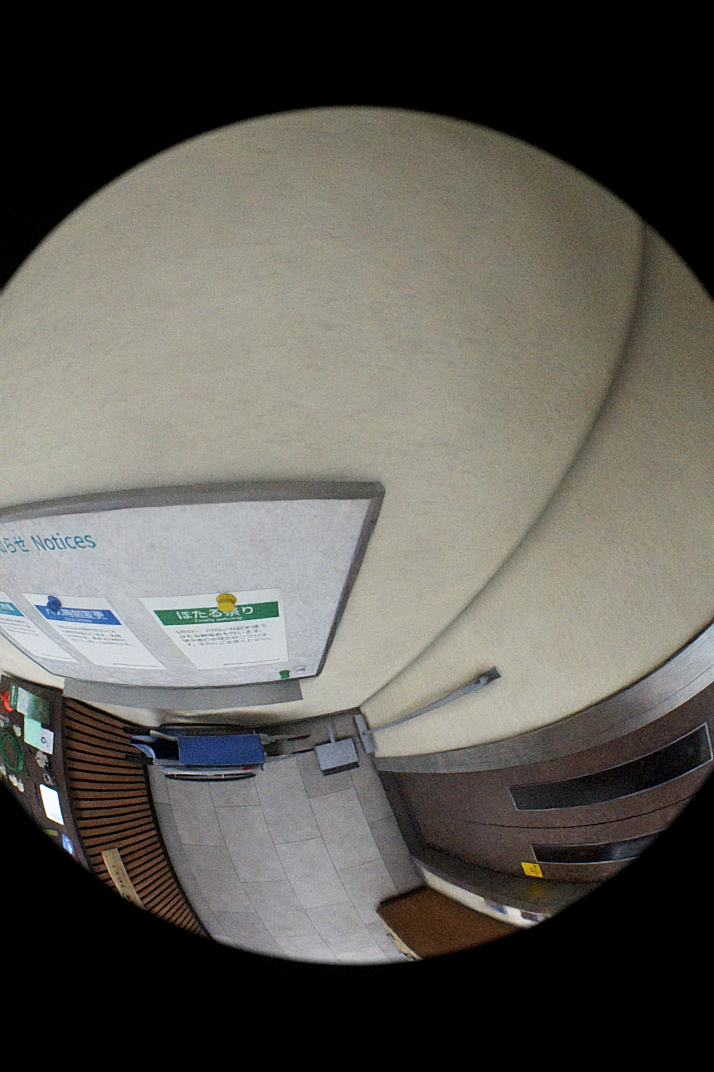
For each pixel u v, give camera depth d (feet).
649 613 0.738
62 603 0.740
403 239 0.365
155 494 0.636
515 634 1.678
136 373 0.425
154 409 0.513
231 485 0.739
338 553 1.078
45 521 0.492
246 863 1.877
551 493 1.353
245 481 0.768
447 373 0.690
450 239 0.365
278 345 0.522
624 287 0.368
